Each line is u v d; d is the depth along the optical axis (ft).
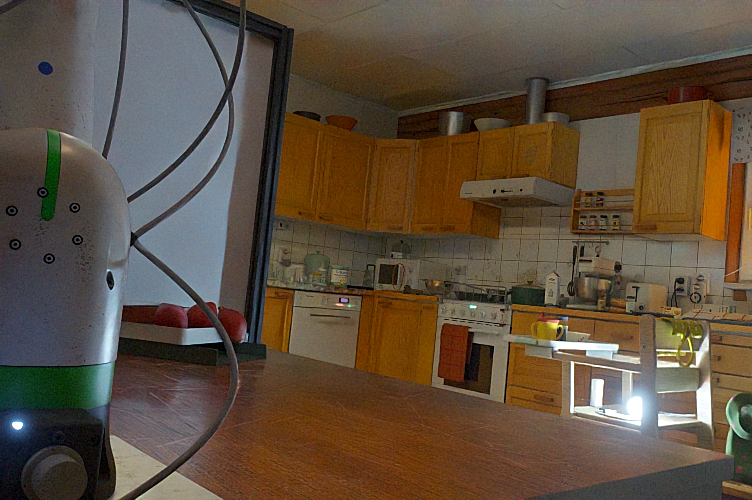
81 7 2.129
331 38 14.313
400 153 17.423
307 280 16.817
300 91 17.270
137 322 4.833
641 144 12.891
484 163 15.680
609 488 2.465
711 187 12.172
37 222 1.436
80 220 1.491
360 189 17.375
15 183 1.421
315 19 13.384
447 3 12.077
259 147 6.412
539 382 12.936
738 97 12.737
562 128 14.631
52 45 2.050
